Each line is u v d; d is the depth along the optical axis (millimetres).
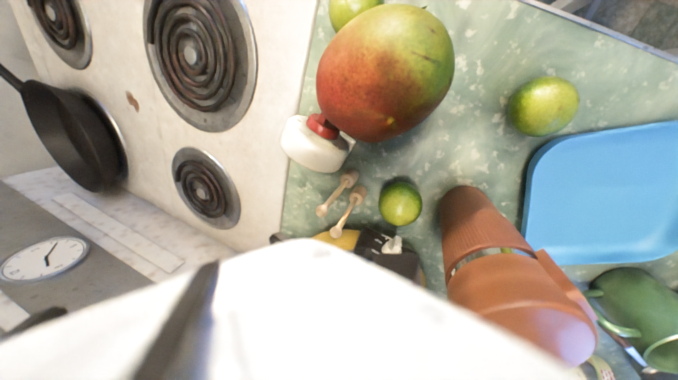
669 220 197
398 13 110
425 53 105
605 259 221
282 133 207
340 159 217
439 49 106
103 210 423
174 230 447
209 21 239
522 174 228
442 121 229
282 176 328
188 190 394
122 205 452
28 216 350
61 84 391
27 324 56
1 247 293
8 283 257
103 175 388
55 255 313
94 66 341
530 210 218
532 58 180
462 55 196
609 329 199
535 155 205
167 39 267
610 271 241
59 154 433
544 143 208
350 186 268
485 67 195
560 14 160
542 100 154
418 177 265
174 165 387
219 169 355
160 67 288
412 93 115
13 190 381
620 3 656
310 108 263
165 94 318
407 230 303
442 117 227
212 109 298
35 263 292
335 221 332
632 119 176
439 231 290
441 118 228
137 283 327
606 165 197
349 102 140
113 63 325
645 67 158
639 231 213
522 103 166
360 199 272
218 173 365
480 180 245
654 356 196
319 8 210
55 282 284
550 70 180
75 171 447
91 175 459
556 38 169
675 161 177
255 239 417
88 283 300
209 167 365
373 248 253
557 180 218
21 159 452
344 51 129
